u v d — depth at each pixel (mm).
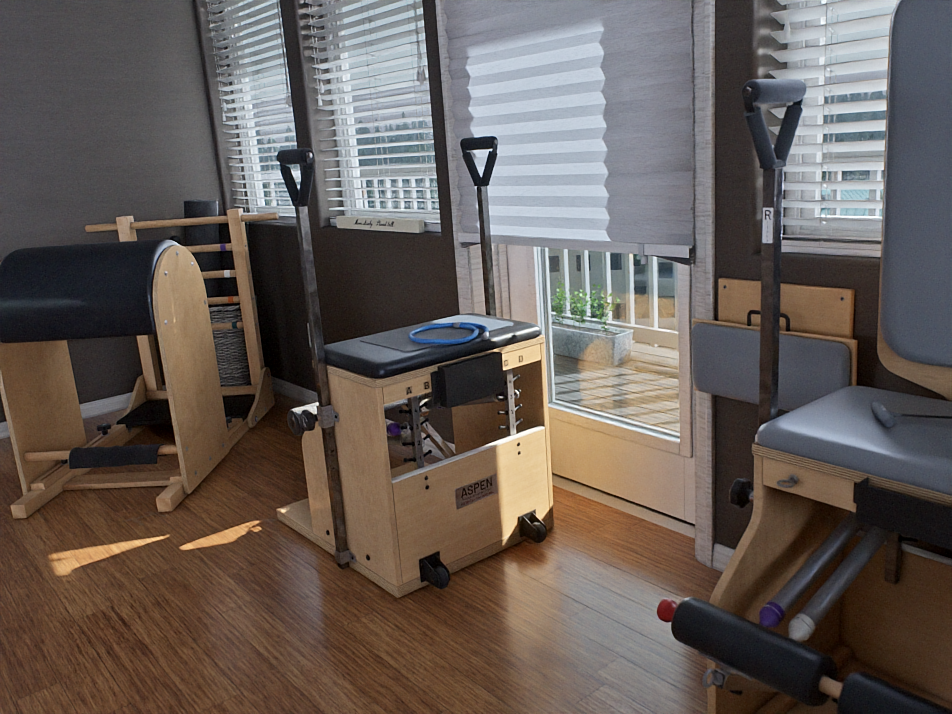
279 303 4079
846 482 1373
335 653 2013
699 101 2006
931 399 1541
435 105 2812
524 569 2343
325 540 2513
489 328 2372
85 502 3040
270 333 4236
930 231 1465
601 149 2270
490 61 2519
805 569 1486
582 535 2519
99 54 3888
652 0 2036
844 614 1778
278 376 4271
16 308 2867
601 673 1867
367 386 2114
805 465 1419
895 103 1462
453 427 2858
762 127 1371
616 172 2247
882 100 1739
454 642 2023
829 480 1396
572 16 2244
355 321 3539
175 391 2935
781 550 1581
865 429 1414
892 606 1689
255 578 2401
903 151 1470
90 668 2023
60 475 3150
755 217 1982
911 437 1365
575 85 2293
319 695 1861
